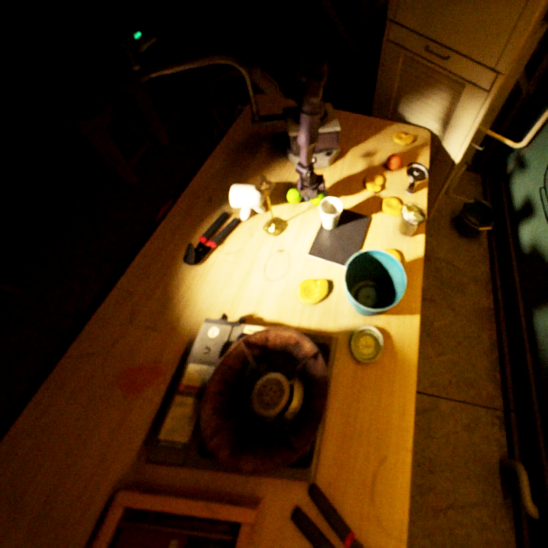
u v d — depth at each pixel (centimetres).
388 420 75.2
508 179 196.5
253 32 331.2
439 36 120.6
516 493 123.7
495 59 111.8
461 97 130.0
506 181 198.9
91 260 162.4
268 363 72.6
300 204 111.8
